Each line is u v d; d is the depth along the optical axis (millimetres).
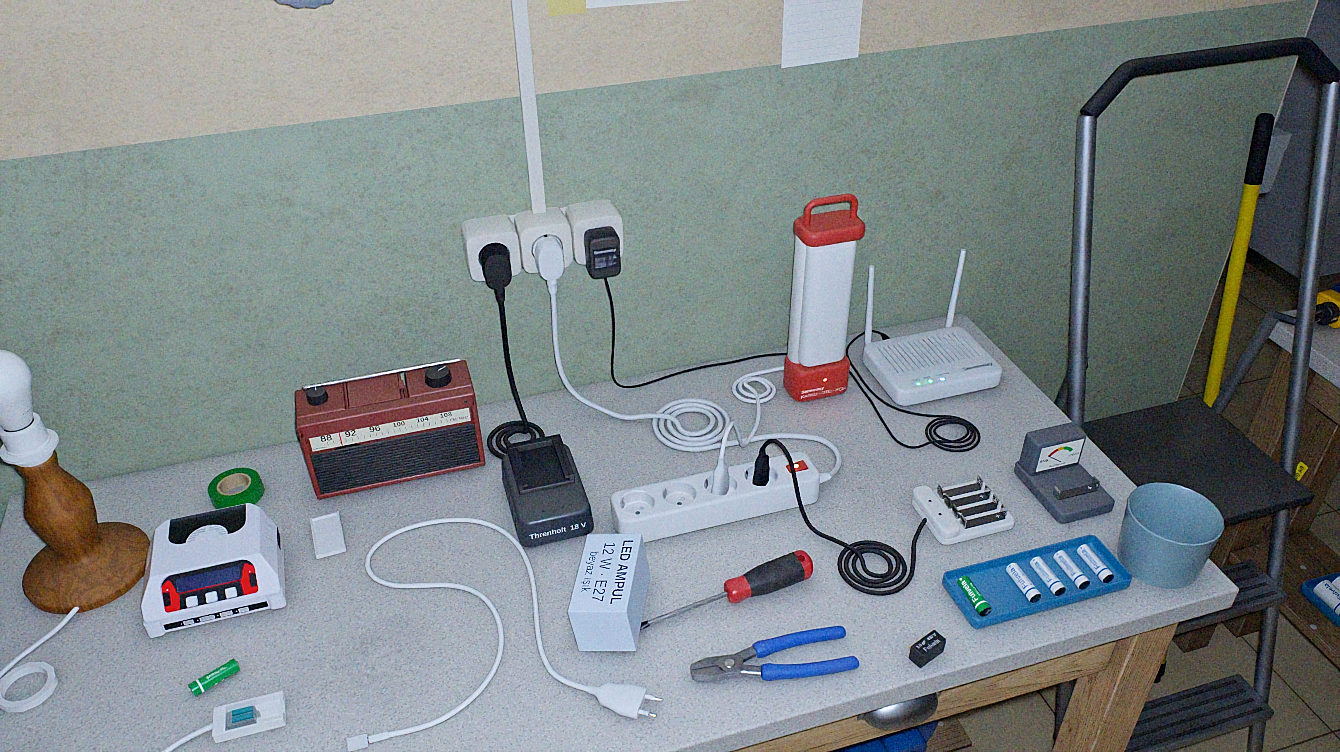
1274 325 1587
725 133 1322
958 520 1230
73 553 1149
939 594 1154
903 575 1169
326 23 1103
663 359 1499
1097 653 1238
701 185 1354
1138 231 1642
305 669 1080
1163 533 1217
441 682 1065
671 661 1084
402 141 1201
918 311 1597
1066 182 1539
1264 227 3214
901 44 1325
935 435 1369
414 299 1322
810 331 1370
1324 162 1476
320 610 1144
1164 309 1765
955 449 1353
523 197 1287
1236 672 2090
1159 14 1419
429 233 1277
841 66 1317
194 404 1312
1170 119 1531
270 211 1201
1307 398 1734
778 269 1470
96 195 1132
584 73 1220
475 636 1113
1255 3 1458
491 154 1243
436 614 1138
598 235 1268
